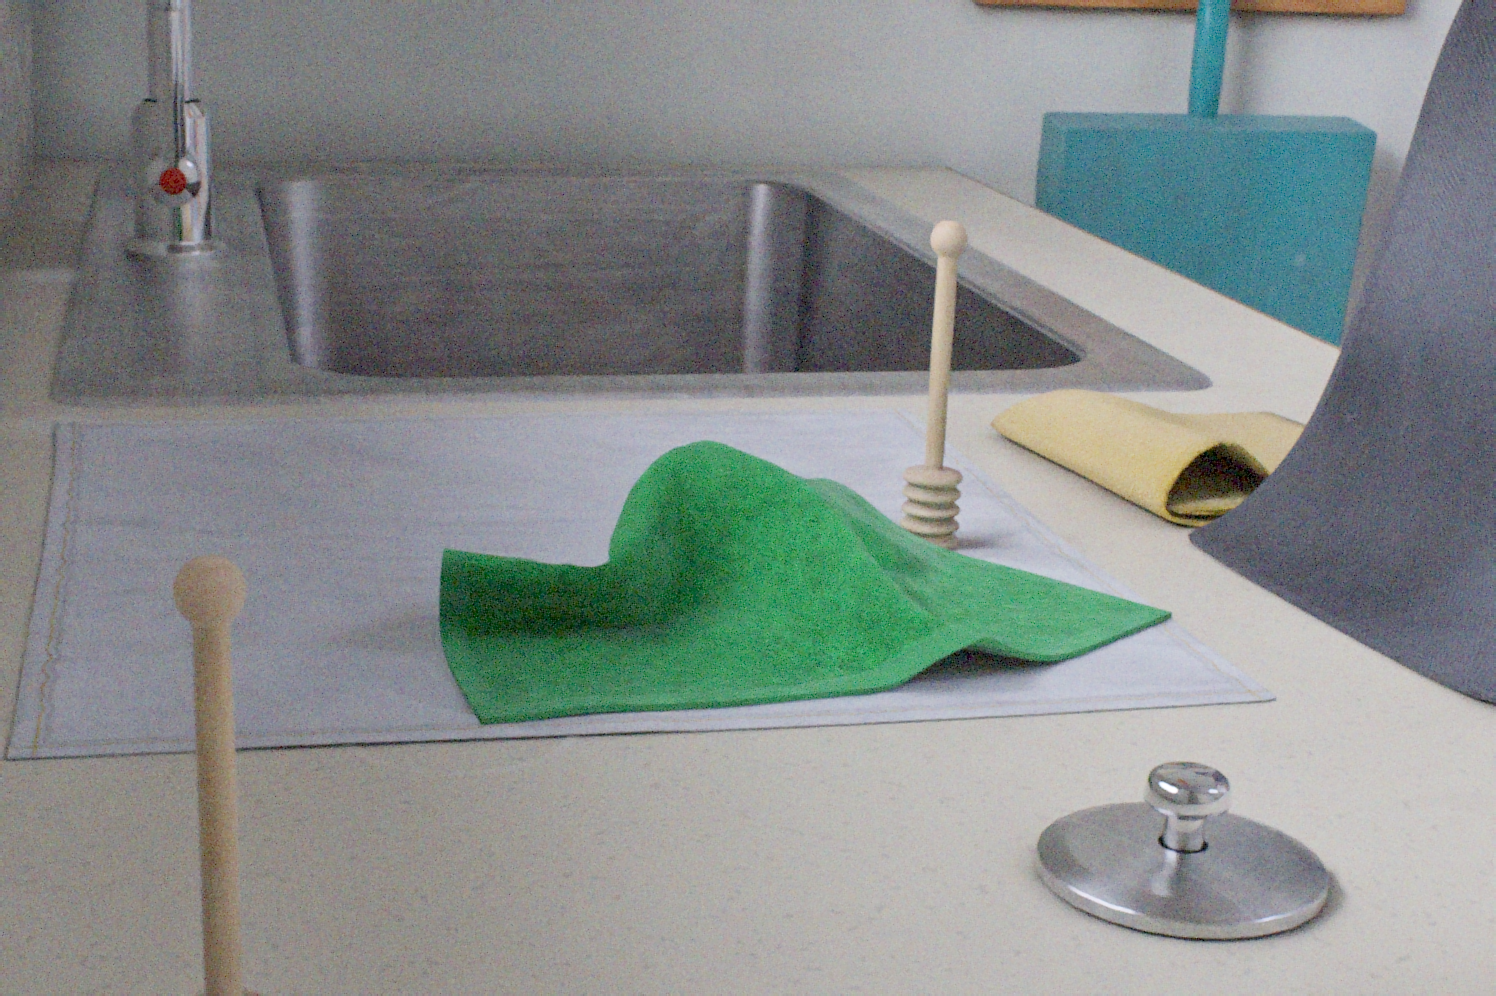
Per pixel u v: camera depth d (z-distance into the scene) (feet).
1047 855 1.790
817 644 2.201
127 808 1.848
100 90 5.225
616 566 2.168
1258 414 3.236
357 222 5.139
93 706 2.047
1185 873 1.748
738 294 5.370
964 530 2.681
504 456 2.909
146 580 2.388
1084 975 1.640
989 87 5.695
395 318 5.207
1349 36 5.872
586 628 2.236
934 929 1.700
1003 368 3.999
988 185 5.764
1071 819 1.849
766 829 1.859
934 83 5.661
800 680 2.159
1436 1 5.900
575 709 2.060
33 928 1.644
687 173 5.358
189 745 1.970
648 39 5.473
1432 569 2.479
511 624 2.219
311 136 5.359
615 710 2.073
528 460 2.893
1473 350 2.477
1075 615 2.378
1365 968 1.668
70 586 2.359
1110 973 1.644
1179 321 3.945
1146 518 2.771
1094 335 3.763
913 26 5.609
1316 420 2.656
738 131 5.583
